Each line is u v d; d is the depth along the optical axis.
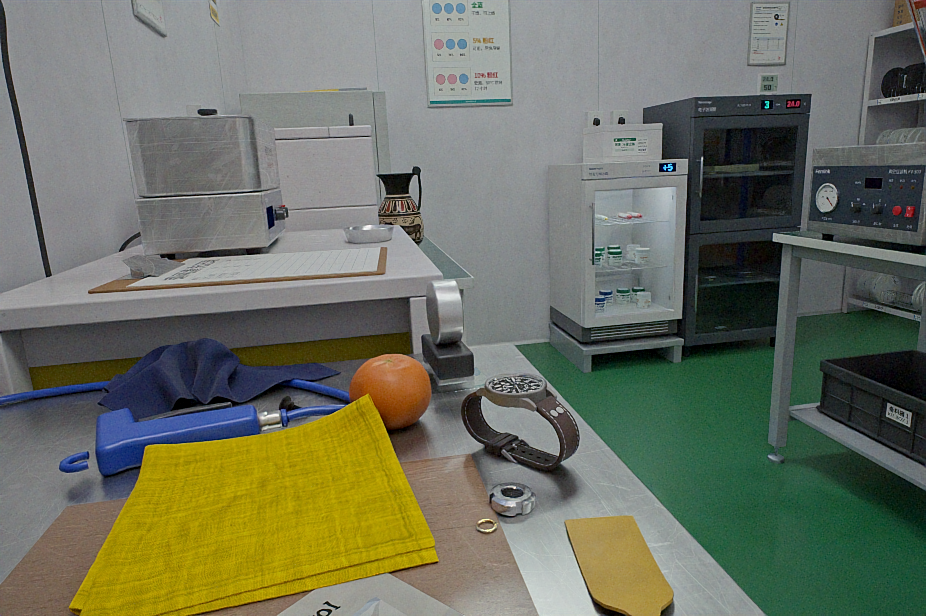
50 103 0.933
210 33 2.144
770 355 3.008
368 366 0.457
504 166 3.162
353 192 1.303
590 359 2.874
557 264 3.139
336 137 1.288
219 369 0.554
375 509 0.345
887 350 3.001
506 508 0.340
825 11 3.307
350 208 1.310
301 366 0.618
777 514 1.689
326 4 2.837
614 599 0.267
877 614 1.311
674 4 3.144
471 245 3.221
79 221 0.996
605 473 0.384
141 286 0.657
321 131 1.264
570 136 3.193
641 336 3.015
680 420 2.317
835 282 3.700
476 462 0.406
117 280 0.705
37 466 0.430
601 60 3.136
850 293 3.738
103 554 0.313
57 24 0.979
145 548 0.318
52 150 0.926
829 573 1.445
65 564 0.316
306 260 0.788
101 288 0.656
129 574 0.297
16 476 0.416
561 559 0.303
